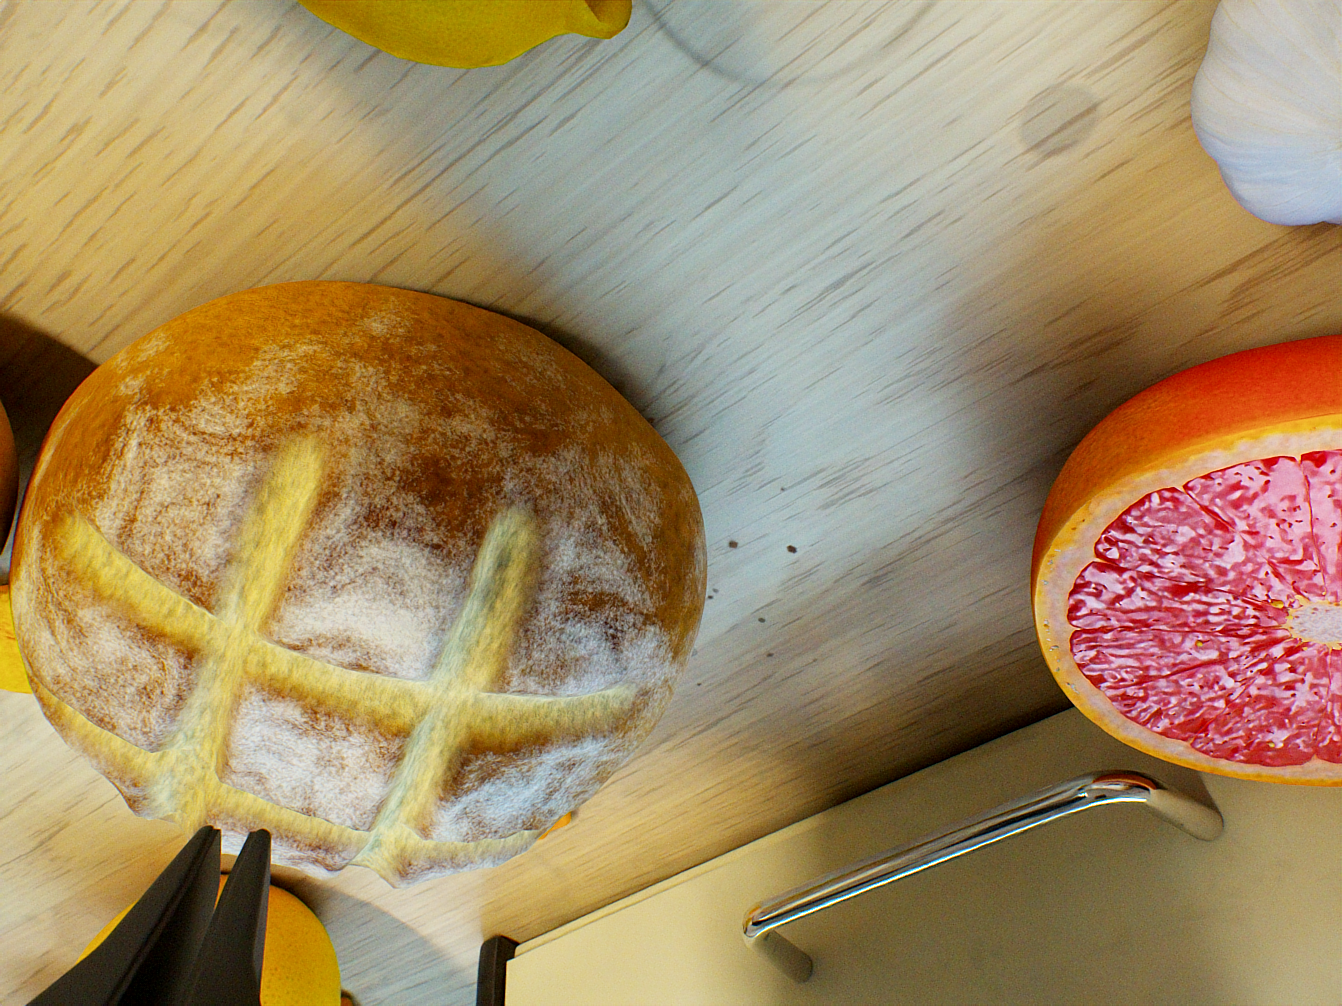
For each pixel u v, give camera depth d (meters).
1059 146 0.262
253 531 0.248
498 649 0.260
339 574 0.245
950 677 0.373
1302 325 0.290
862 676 0.373
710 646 0.366
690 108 0.257
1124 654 0.289
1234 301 0.286
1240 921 0.321
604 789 0.413
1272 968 0.315
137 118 0.262
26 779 0.411
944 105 0.256
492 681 0.261
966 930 0.360
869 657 0.368
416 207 0.273
